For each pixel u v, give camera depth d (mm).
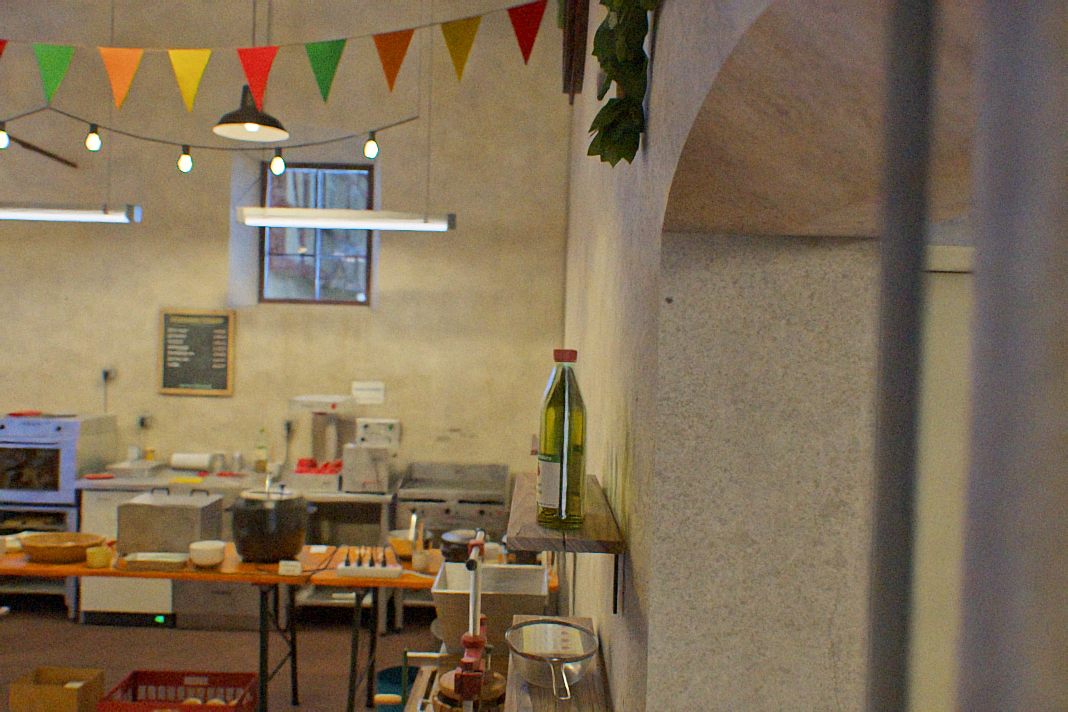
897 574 339
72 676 4432
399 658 5273
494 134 6239
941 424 1580
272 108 6261
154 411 6295
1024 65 316
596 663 1916
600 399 2356
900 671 339
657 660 1400
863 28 698
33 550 4110
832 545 1391
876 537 344
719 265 1391
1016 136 326
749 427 1393
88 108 6284
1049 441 288
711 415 1396
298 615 6015
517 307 6242
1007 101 338
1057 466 283
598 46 1412
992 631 335
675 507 1396
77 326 6293
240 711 4220
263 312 6270
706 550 1399
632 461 1524
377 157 6438
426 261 6249
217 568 4115
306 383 6277
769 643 1395
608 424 2073
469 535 4348
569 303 5229
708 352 1394
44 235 6283
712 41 959
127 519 4272
